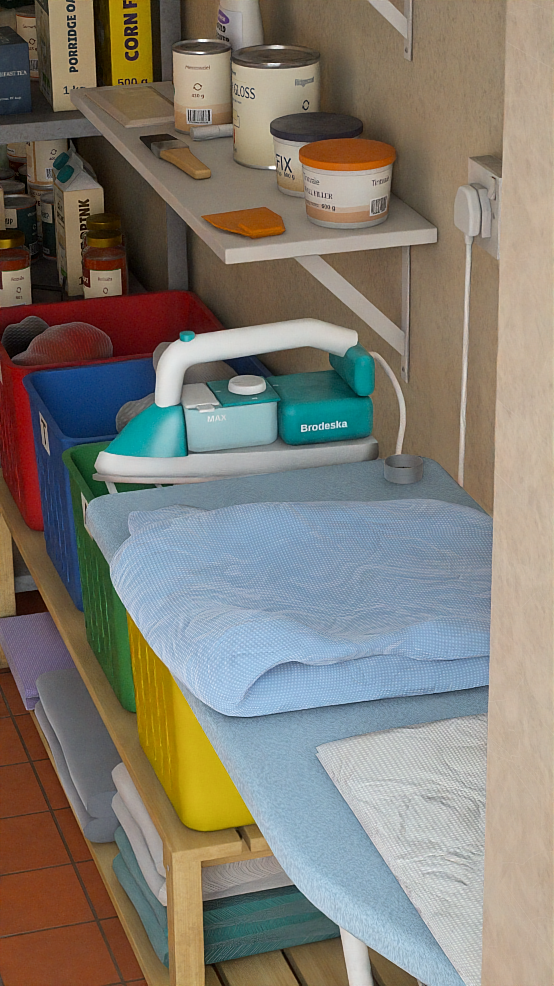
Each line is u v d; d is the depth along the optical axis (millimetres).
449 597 1984
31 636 3683
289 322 2310
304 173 2631
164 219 3896
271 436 2317
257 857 2734
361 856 1640
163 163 2895
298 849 1652
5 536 3731
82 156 4481
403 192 2726
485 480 2584
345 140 2677
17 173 4431
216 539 2036
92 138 4371
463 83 2497
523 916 1087
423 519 2103
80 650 3126
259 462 2309
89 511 2216
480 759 1737
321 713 1833
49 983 3006
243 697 1816
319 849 1649
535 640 1028
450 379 2652
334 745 1764
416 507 2119
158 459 2304
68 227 3959
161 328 3687
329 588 1996
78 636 3165
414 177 2683
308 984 2878
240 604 1952
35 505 3463
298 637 1821
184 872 2670
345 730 1808
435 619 1869
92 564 2998
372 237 2608
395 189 2752
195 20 3539
